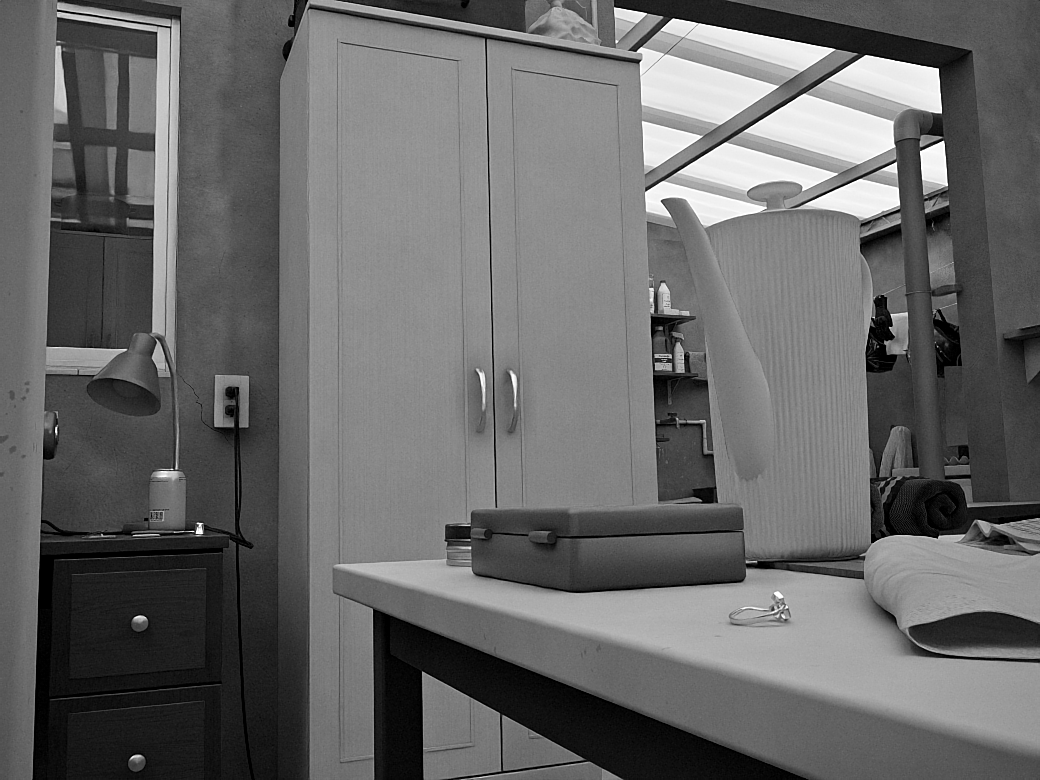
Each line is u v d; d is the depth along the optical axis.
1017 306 3.233
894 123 3.470
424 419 1.978
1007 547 0.633
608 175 2.211
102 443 2.125
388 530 1.923
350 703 1.855
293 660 1.999
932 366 3.333
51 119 0.377
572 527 0.457
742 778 0.291
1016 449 3.152
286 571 2.110
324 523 1.877
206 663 1.639
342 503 1.893
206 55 2.311
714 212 5.788
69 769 1.542
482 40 2.130
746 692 0.240
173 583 1.633
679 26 3.793
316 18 1.991
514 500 2.031
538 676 0.437
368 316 1.959
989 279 3.206
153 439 2.166
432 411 1.986
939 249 5.278
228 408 2.161
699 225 0.557
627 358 2.172
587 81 2.219
